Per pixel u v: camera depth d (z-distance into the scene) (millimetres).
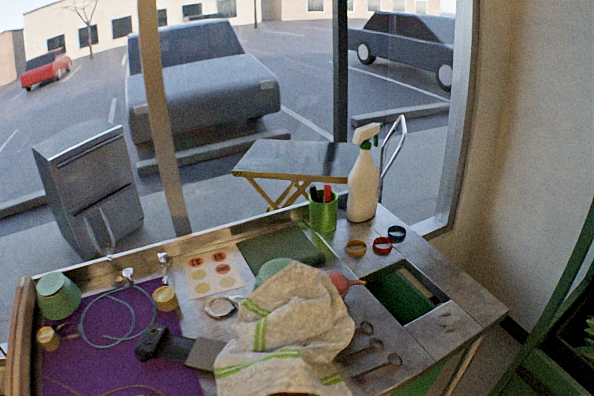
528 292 1472
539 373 693
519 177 1422
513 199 1481
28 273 2017
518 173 1422
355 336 713
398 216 2654
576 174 1132
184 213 983
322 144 2225
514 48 1247
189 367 625
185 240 942
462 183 1517
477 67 1259
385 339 700
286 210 1054
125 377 591
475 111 1341
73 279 819
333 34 2944
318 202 1015
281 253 952
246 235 1028
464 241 1711
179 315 761
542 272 1378
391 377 615
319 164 1983
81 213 1996
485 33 1170
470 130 1396
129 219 2409
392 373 623
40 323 675
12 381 443
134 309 765
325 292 724
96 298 779
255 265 911
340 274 787
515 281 1546
